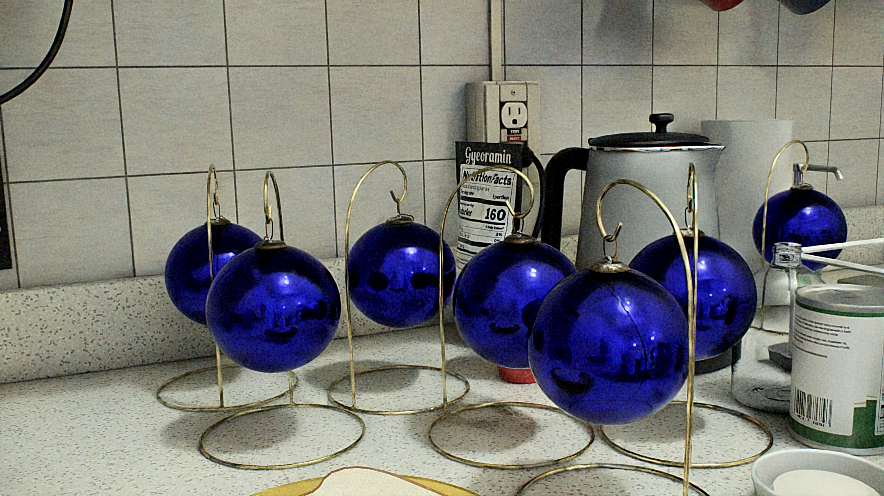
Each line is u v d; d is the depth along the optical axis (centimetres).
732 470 56.9
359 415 69.2
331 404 72.0
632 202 77.1
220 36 84.6
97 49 80.1
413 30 92.9
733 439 62.2
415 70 93.6
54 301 80.0
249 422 68.2
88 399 74.6
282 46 87.3
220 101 85.5
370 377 79.1
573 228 105.2
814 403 59.6
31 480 57.9
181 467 59.7
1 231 78.6
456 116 96.5
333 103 90.4
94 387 77.9
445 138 96.3
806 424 60.4
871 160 125.3
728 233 100.9
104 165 81.9
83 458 61.6
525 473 57.4
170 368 83.3
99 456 61.9
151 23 81.8
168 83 83.2
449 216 98.0
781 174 99.1
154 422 68.6
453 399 72.5
